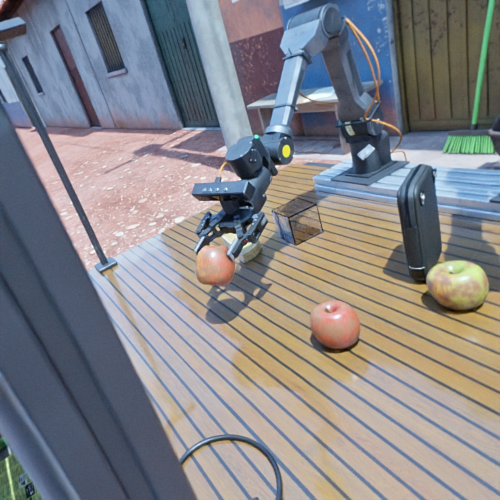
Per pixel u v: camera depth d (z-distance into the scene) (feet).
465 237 3.011
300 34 3.215
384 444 1.980
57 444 0.557
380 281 2.907
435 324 2.456
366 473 1.901
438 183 3.445
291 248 3.641
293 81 3.177
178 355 2.960
